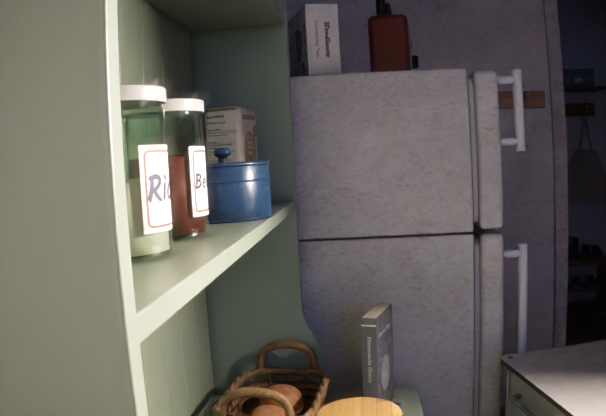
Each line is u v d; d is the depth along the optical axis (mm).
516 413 1163
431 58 2710
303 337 1191
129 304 321
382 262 1265
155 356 885
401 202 1249
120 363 317
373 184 1251
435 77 1216
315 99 1245
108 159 306
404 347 1279
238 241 640
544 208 2727
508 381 1195
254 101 1154
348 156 1250
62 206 311
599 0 4367
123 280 314
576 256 4364
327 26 1254
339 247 1271
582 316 4319
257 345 1202
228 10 997
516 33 2658
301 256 1281
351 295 1279
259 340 1200
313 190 1264
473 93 1223
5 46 305
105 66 301
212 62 1154
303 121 1252
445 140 1227
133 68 842
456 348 1268
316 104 1246
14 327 321
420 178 1240
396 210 1252
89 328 316
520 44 2661
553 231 2733
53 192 311
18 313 320
